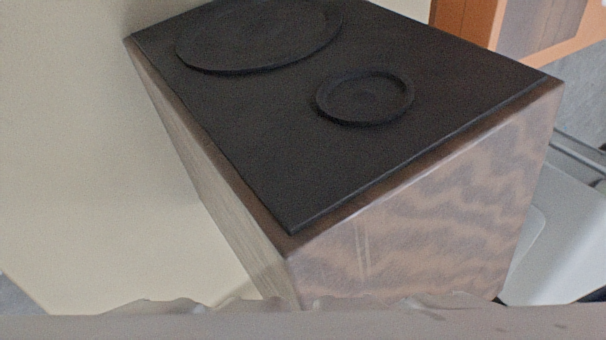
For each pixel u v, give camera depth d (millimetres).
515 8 285
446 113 189
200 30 301
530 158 220
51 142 340
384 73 217
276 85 230
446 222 207
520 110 188
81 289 435
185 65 266
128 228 426
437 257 224
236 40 279
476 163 190
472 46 225
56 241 390
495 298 3134
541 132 210
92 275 433
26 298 1264
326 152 184
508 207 240
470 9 293
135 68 339
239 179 186
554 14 314
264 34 276
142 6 321
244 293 589
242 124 210
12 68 297
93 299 451
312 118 203
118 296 468
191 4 340
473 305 73
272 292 255
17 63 297
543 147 221
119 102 352
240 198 179
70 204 378
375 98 205
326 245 161
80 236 401
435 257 222
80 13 302
